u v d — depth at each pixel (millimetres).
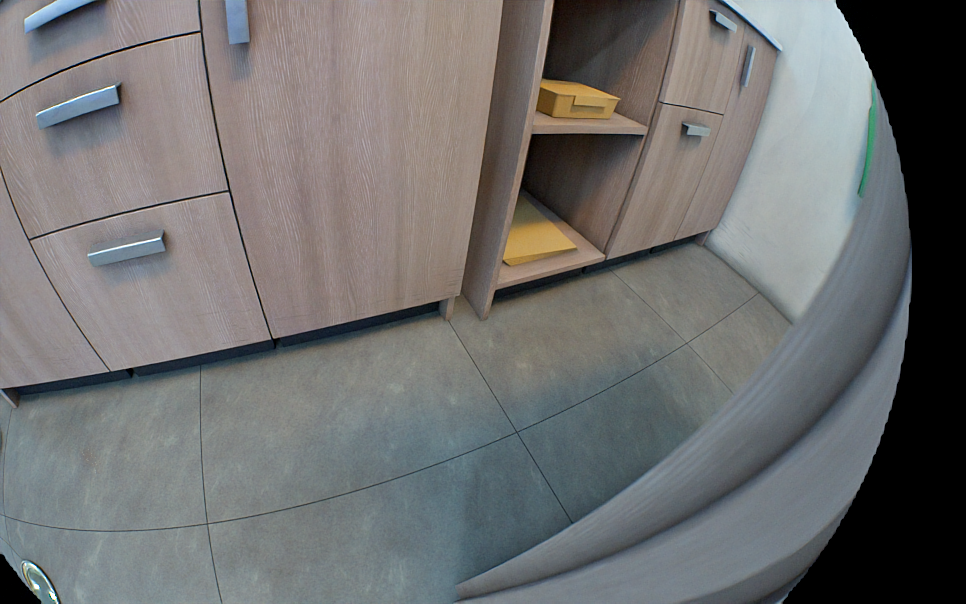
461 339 860
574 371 791
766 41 673
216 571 426
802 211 823
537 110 717
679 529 75
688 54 619
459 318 914
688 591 63
